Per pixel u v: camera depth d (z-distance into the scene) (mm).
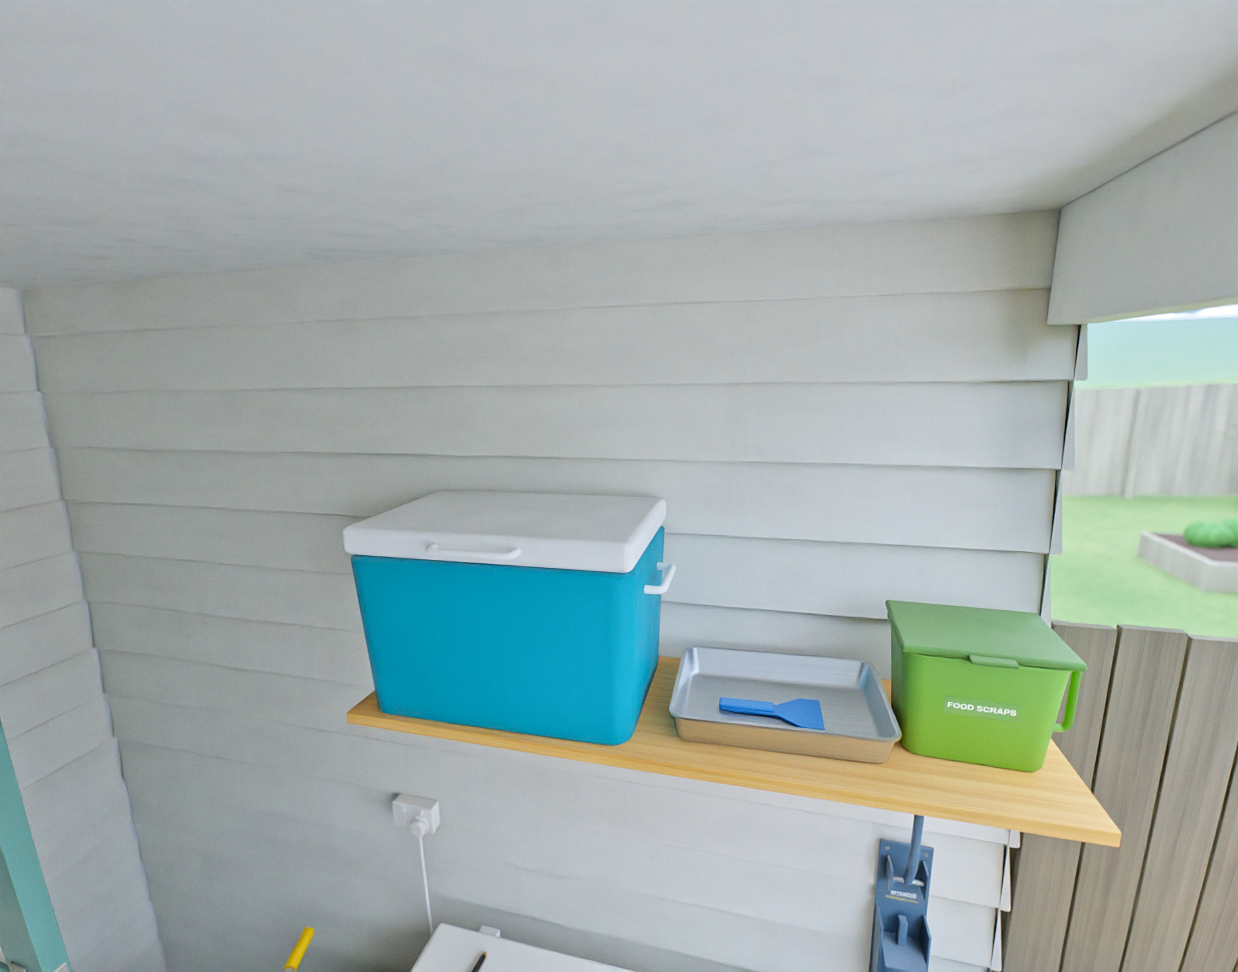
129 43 419
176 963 1953
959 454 1027
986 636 884
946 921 1220
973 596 1073
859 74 486
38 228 924
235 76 470
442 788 1492
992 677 844
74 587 1673
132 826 1866
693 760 912
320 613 1478
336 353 1318
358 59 448
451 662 983
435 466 1317
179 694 1676
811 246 1028
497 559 878
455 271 1207
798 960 1327
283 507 1436
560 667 933
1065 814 788
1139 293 710
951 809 806
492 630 947
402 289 1241
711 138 617
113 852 1805
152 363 1459
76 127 557
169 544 1566
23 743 1576
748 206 884
